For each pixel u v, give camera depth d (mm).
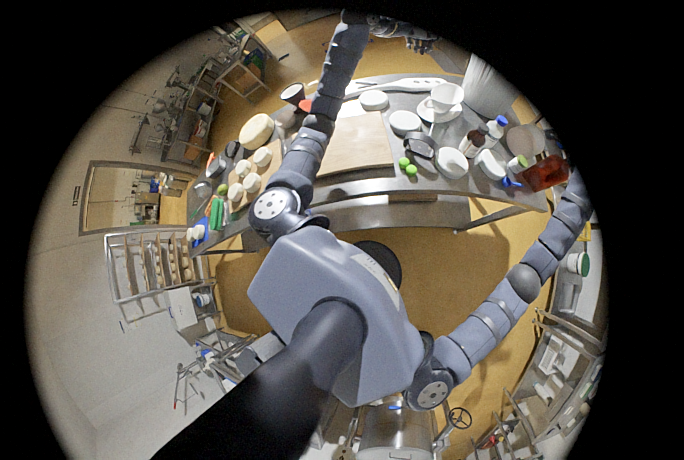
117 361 928
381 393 181
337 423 1312
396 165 314
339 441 1095
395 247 1112
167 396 1439
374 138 282
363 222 959
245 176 505
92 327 609
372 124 260
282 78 671
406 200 766
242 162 451
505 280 158
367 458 666
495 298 162
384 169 335
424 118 181
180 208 2484
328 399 63
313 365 73
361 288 160
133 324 1267
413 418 692
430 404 186
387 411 825
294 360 72
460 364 169
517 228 486
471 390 1031
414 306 1175
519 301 126
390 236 1102
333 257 185
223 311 2457
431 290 1071
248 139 399
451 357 185
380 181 355
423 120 196
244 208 595
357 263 218
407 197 729
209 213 673
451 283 971
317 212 1070
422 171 286
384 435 656
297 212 222
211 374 2155
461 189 248
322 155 244
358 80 182
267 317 228
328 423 1241
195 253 903
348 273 165
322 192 441
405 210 808
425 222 773
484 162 153
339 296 168
